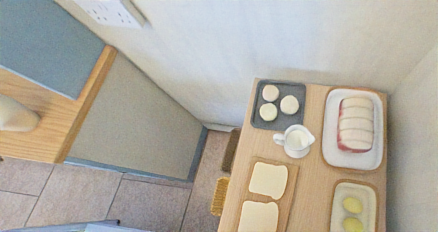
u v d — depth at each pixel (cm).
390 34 53.0
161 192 143.7
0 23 48.7
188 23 59.4
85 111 67.8
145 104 94.0
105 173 147.7
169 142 114.5
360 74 70.2
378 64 64.2
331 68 69.4
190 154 137.7
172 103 112.5
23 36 52.8
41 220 138.2
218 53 70.6
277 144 64.4
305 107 68.3
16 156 61.3
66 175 147.3
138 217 138.7
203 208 140.4
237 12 53.3
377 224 53.5
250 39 61.9
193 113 132.1
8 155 61.4
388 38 54.3
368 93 67.1
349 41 57.1
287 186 59.0
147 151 99.1
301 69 72.2
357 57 62.6
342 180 57.0
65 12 60.7
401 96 69.7
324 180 61.0
